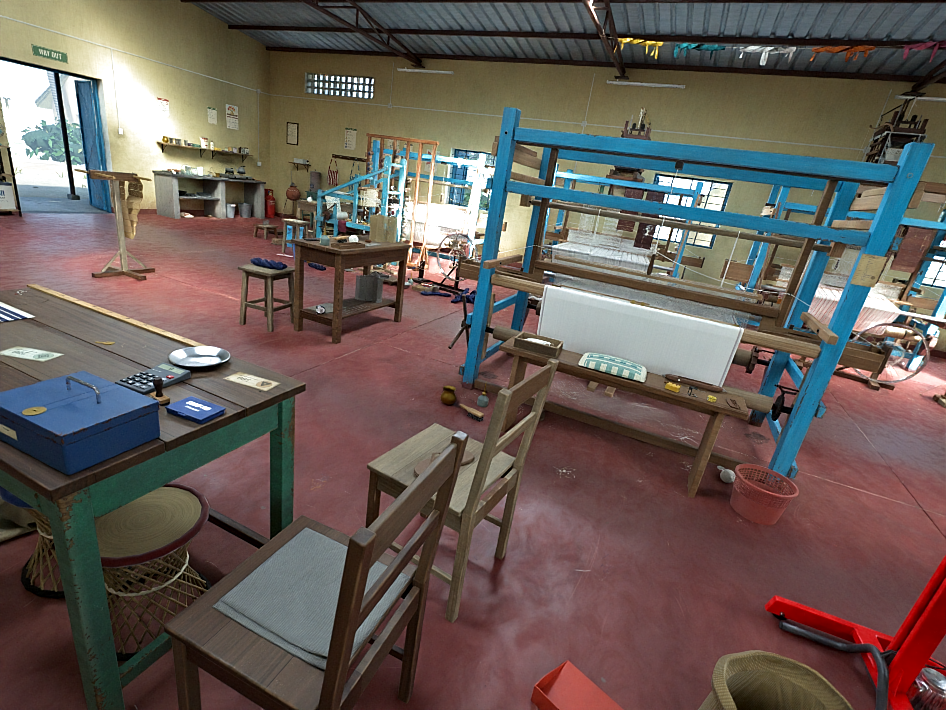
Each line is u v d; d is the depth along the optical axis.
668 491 2.560
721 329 2.659
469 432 2.857
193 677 1.049
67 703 1.221
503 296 6.636
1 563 1.573
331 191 7.324
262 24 9.050
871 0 4.854
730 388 2.815
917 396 4.927
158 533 1.324
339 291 3.786
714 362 2.747
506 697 1.396
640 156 2.924
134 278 4.882
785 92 6.922
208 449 1.224
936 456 3.526
